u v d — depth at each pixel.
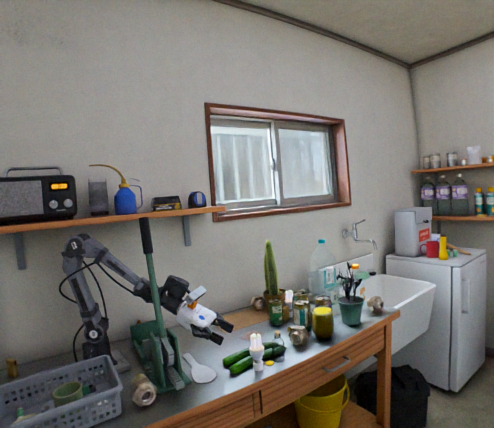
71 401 0.641
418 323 1.493
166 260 1.243
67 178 0.940
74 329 1.039
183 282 0.948
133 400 0.703
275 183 1.705
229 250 1.404
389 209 2.101
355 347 1.100
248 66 1.469
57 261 1.017
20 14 0.944
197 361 0.947
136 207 1.075
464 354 1.635
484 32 1.789
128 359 0.968
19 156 0.951
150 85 1.207
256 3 1.455
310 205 1.793
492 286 1.946
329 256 1.758
